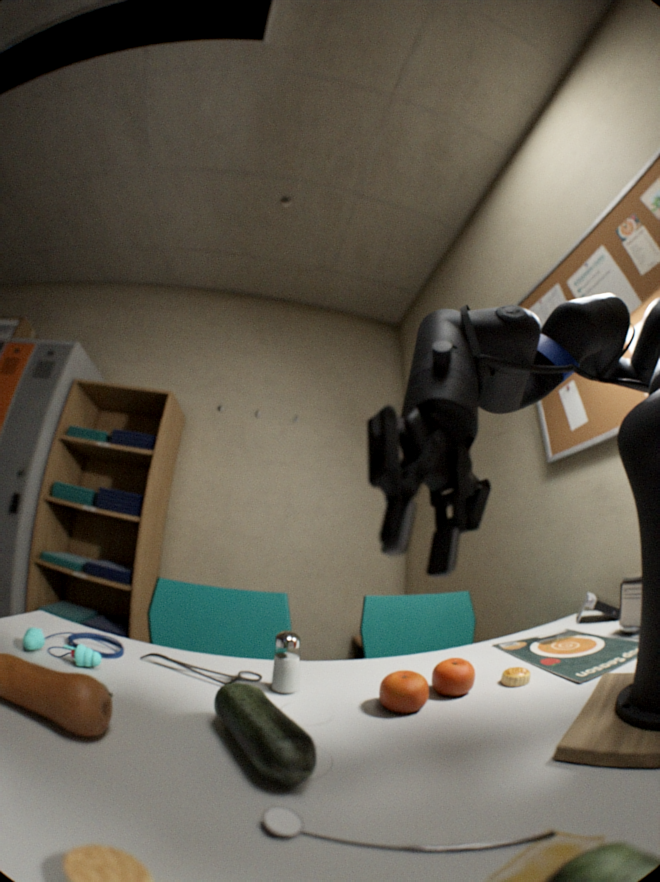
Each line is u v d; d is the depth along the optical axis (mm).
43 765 71
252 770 157
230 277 2055
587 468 739
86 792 70
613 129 420
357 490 1898
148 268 1912
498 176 1149
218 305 2127
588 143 558
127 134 948
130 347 1854
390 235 1671
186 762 148
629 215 501
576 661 309
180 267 1936
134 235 1617
